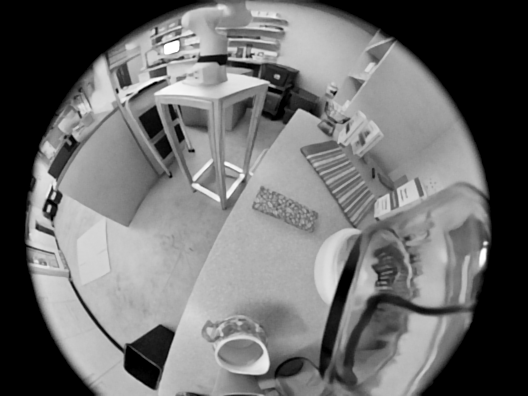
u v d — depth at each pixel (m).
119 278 0.779
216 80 0.296
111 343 0.411
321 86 1.165
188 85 0.289
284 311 0.192
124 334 0.600
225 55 0.196
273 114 1.555
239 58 0.805
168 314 0.832
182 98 0.280
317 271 0.199
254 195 0.234
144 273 0.875
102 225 0.827
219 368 0.141
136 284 0.824
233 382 0.097
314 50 0.575
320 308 0.203
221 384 0.093
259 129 1.561
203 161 1.263
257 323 0.147
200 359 0.140
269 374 0.150
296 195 0.252
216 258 0.195
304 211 0.229
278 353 0.168
